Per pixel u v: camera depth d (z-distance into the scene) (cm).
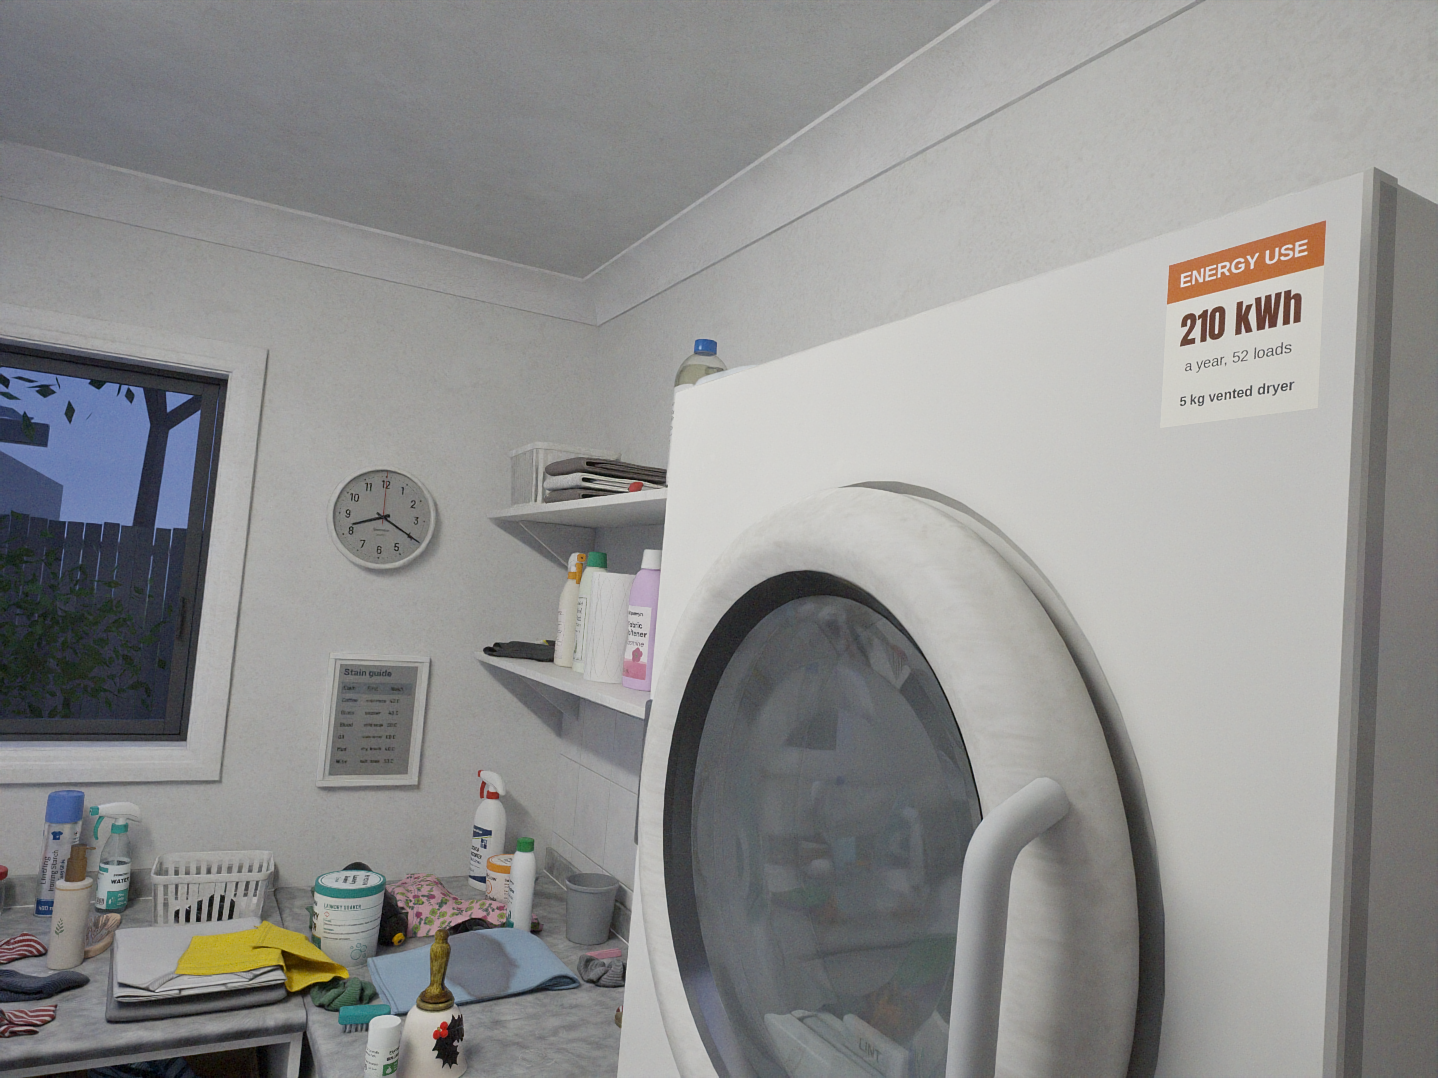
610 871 220.9
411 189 202.7
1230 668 40.2
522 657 230.5
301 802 226.8
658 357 227.4
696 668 72.6
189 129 182.7
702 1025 66.9
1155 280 45.3
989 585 48.5
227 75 160.9
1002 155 133.3
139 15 145.0
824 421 68.1
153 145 191.3
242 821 220.9
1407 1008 37.8
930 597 49.7
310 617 228.3
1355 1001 36.1
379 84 159.8
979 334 55.3
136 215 211.6
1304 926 36.6
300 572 227.5
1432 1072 38.6
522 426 253.5
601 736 233.3
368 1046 139.6
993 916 38.8
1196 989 40.1
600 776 231.4
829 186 168.2
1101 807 42.4
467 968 180.6
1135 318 46.1
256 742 222.5
